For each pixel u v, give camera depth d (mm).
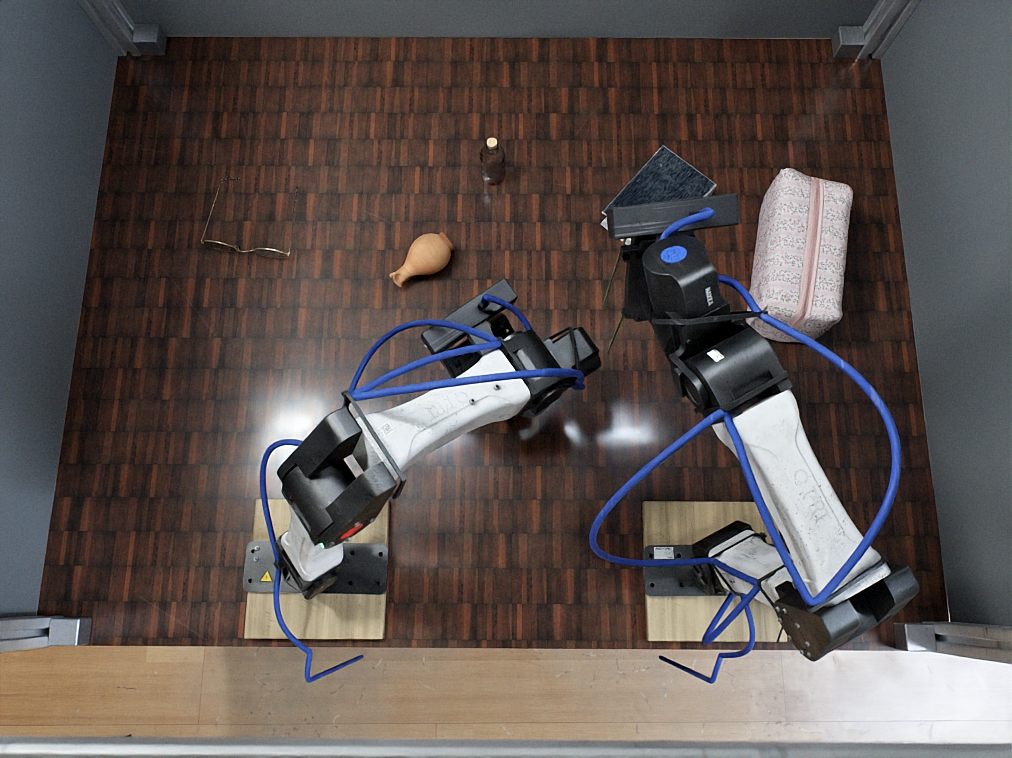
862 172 1307
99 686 1788
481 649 1805
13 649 1023
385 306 1252
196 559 1158
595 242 1278
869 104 1338
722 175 1306
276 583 1051
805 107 1337
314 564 949
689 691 1782
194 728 1766
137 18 1330
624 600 1143
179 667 1797
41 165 1146
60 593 1147
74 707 1777
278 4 1296
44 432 1157
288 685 1787
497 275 1265
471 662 1798
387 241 1279
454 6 1298
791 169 1180
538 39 1370
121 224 1288
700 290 702
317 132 1327
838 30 1336
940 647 1083
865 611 739
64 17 1202
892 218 1287
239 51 1366
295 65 1359
